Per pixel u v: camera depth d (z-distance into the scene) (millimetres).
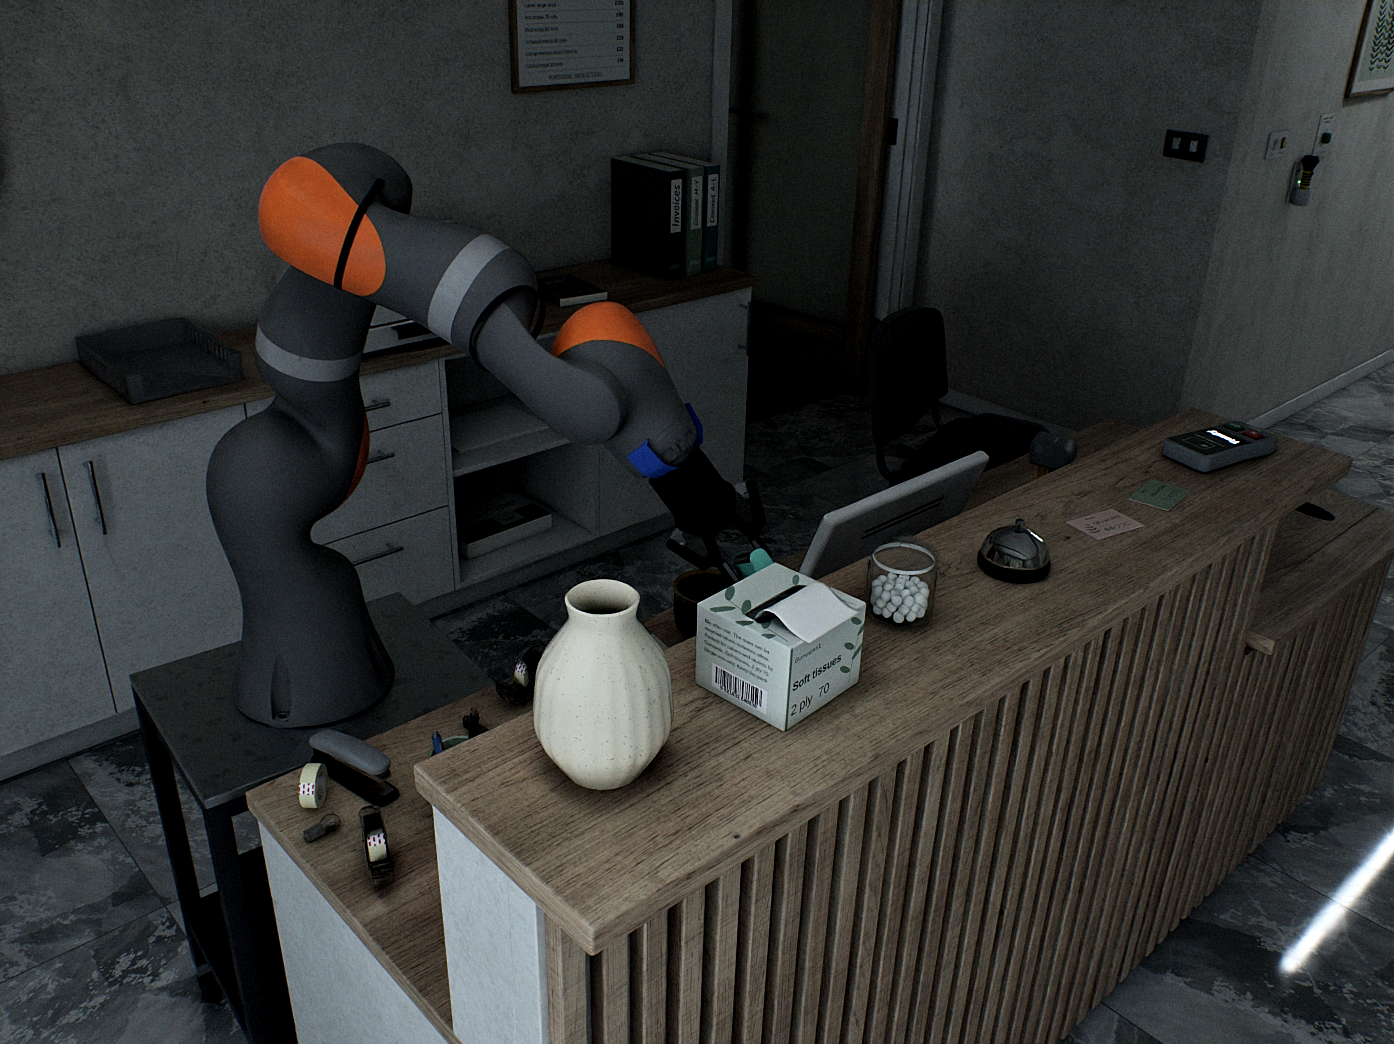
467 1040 1192
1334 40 4069
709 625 1149
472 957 1118
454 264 1382
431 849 1459
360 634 1796
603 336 1373
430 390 3017
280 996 1897
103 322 2832
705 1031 1221
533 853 969
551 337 3462
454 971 1164
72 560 2552
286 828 1485
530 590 3508
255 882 1980
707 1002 1201
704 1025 1219
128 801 2629
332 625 1748
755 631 1108
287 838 1469
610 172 3688
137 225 2809
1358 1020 2181
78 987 2170
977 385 4843
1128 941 2079
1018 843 1581
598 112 3581
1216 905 2438
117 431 2503
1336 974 2279
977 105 4480
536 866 956
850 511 1649
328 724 1769
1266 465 1727
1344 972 2284
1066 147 4260
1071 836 1700
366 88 3071
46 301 2731
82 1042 2064
